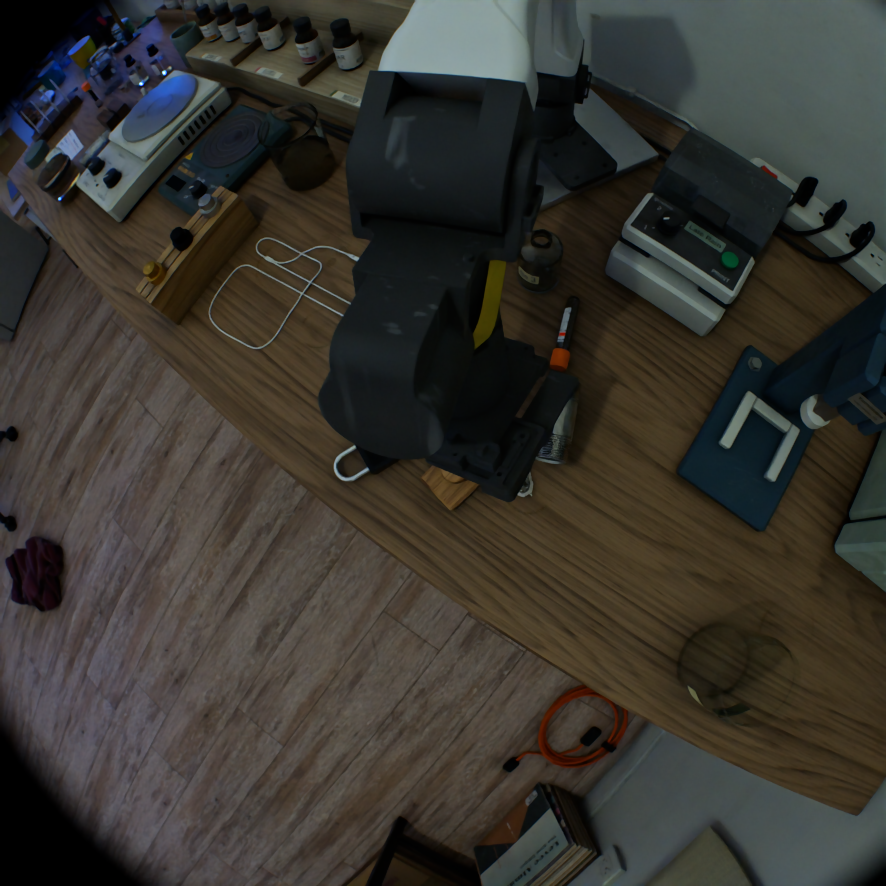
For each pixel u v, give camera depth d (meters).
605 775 1.223
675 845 0.728
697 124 0.595
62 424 1.466
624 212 0.569
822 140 0.478
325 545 1.378
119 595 1.340
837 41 0.342
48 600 1.275
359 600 1.346
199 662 1.301
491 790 1.224
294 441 0.519
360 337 0.200
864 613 0.467
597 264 0.554
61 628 1.306
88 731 1.220
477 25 0.175
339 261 0.561
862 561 0.433
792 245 0.557
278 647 1.317
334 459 0.514
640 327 0.538
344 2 0.522
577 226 0.565
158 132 0.556
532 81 0.197
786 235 0.564
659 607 0.479
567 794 1.210
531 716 1.274
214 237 0.520
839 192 0.527
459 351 0.237
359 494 0.507
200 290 0.552
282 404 0.527
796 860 0.448
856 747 0.430
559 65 0.412
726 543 0.491
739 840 0.596
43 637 1.293
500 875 0.982
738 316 0.540
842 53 0.352
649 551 0.491
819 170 0.522
